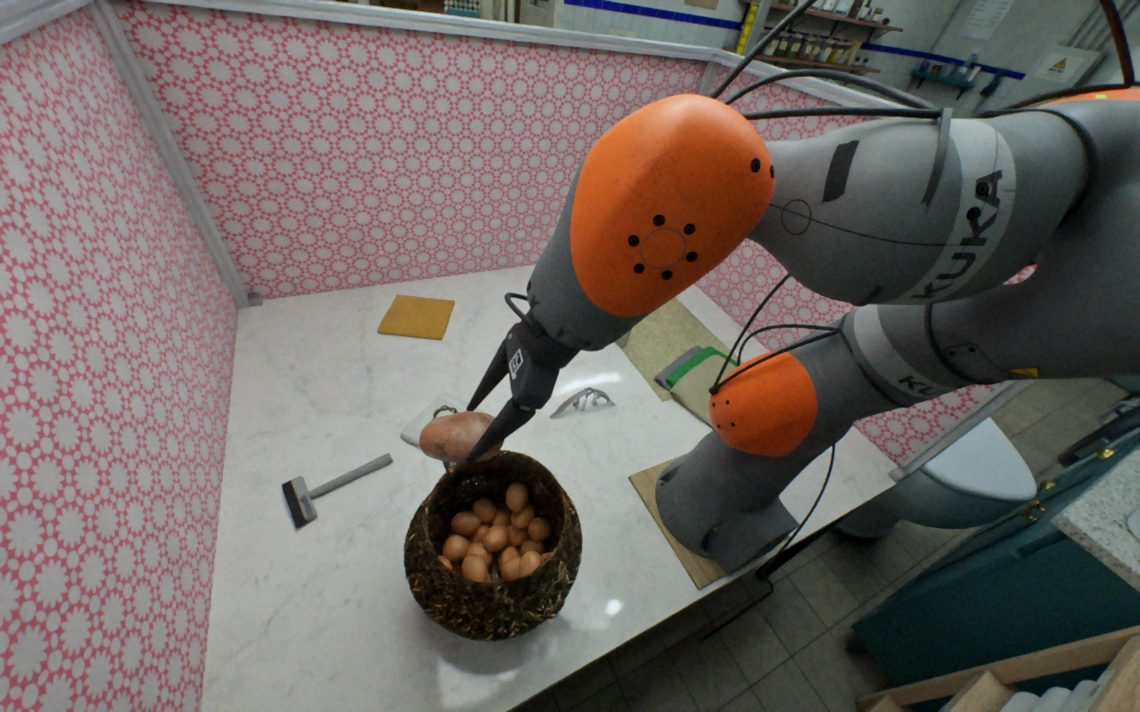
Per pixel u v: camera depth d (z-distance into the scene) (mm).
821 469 1066
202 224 1027
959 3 4008
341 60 954
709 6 3013
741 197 258
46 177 534
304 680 633
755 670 1389
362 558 767
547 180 1379
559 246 319
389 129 1086
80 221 581
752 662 1405
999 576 1033
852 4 3512
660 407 1145
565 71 1178
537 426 1040
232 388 997
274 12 839
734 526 789
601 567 814
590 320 328
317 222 1160
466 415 487
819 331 563
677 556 847
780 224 342
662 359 1287
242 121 950
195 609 639
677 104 251
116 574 495
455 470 691
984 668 1015
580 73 1199
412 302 1304
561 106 1238
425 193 1235
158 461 633
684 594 799
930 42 4184
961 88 4074
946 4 3948
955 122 279
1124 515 931
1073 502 960
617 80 1259
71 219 563
